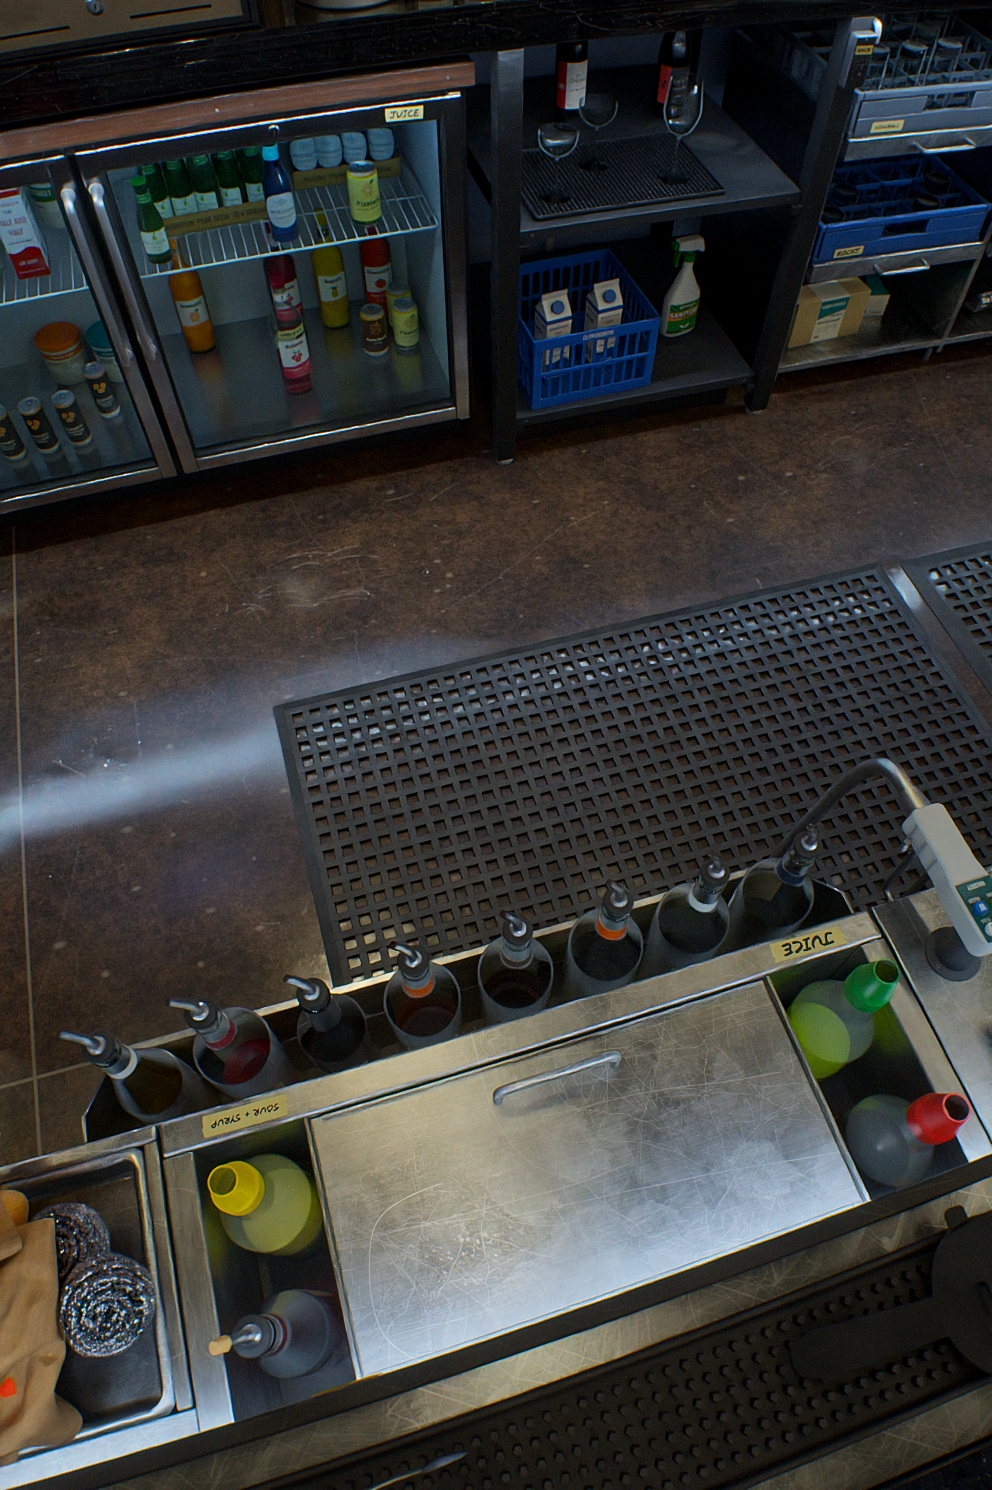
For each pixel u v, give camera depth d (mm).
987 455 2505
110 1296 757
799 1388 521
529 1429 511
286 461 2438
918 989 952
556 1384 516
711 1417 514
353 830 1884
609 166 2078
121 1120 1006
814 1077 907
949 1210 553
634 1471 500
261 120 1654
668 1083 911
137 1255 853
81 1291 745
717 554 2298
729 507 2385
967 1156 866
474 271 2715
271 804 1924
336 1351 856
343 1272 821
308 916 1796
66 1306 746
